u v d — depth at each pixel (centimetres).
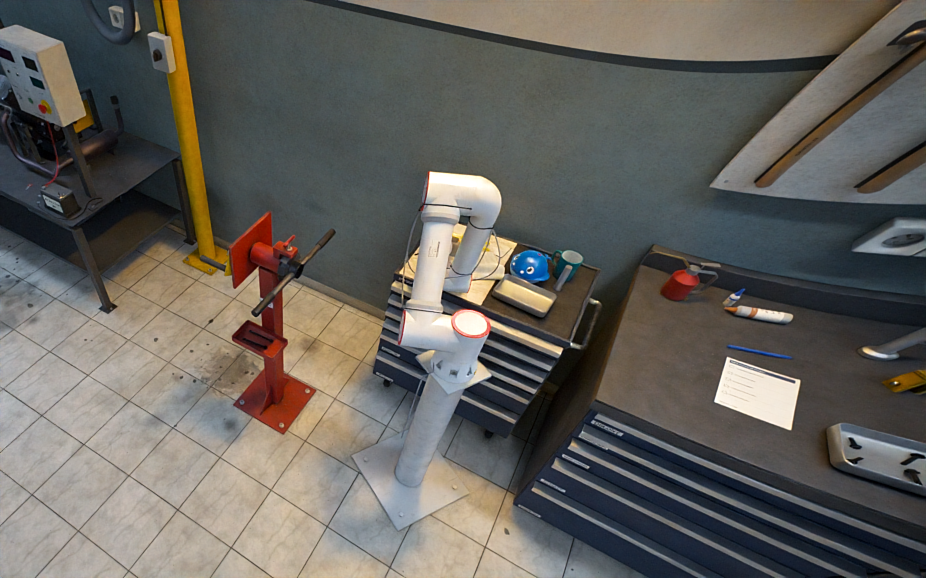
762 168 162.1
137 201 333.2
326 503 228.3
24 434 250.6
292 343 288.1
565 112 179.9
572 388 217.1
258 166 275.6
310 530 220.7
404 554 214.8
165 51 229.2
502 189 209.7
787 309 180.3
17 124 281.0
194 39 245.9
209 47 244.1
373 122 221.8
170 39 228.5
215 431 251.4
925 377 156.1
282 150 259.4
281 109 243.8
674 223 184.4
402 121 214.3
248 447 245.7
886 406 156.9
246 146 271.2
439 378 169.1
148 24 255.6
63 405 261.2
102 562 212.5
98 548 216.0
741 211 173.5
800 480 141.7
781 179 162.1
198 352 283.6
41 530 220.9
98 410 259.3
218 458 242.1
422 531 220.9
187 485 233.5
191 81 263.7
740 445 147.4
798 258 175.8
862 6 144.5
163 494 230.9
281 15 214.0
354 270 286.0
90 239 308.2
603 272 209.4
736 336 172.8
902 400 158.2
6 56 216.9
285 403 260.8
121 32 245.6
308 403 262.0
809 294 177.5
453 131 205.3
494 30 175.8
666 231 187.3
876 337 172.4
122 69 285.9
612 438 166.3
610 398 156.9
